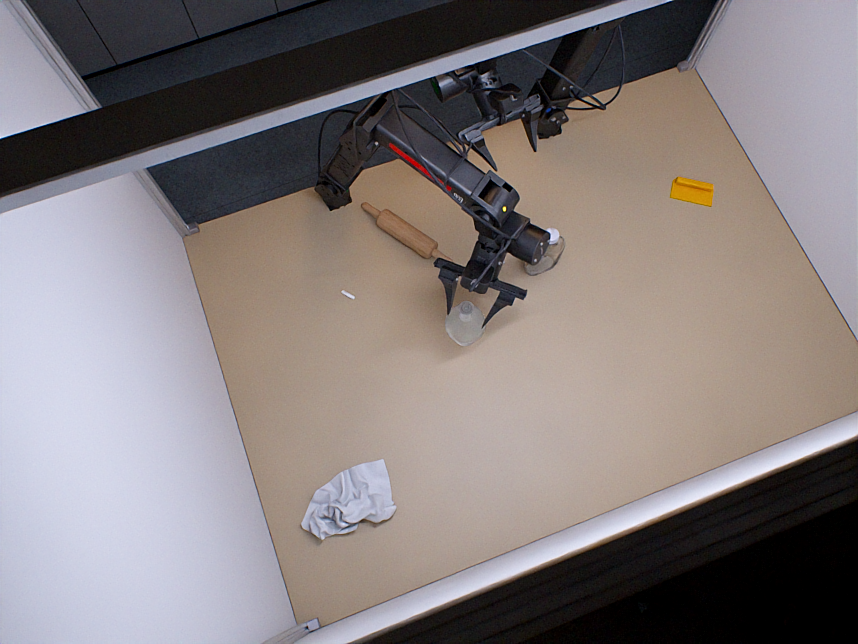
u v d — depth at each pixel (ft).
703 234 4.990
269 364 4.687
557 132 5.211
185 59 8.658
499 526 4.365
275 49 8.706
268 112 1.267
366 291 4.851
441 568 4.287
